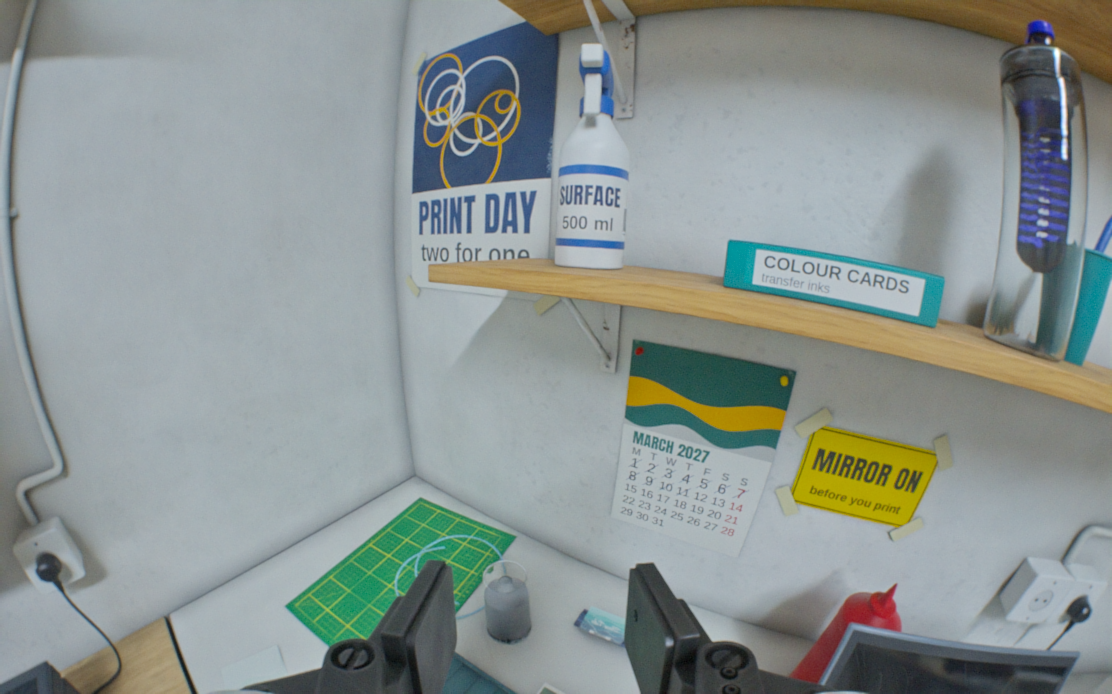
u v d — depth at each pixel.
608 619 0.481
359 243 0.596
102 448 0.264
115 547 0.268
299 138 0.443
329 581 0.495
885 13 0.204
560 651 0.440
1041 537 0.216
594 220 0.319
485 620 0.481
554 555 0.623
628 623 0.097
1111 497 0.146
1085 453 0.176
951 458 0.286
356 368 0.645
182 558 0.366
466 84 0.485
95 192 0.211
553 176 0.461
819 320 0.193
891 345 0.173
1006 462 0.247
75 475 0.225
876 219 0.288
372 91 0.521
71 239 0.197
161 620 0.309
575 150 0.305
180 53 0.237
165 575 0.335
